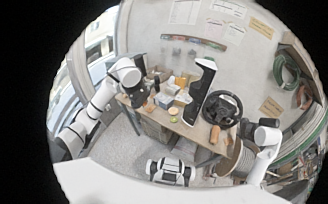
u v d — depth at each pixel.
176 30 0.502
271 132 0.200
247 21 0.194
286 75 0.334
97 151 0.907
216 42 0.491
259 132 0.232
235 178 1.032
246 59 0.497
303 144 0.389
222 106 0.505
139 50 0.777
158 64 0.890
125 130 1.252
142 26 0.469
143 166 1.033
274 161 0.858
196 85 0.396
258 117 0.836
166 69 0.865
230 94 0.452
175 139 1.355
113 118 1.281
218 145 0.546
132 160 1.036
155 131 1.070
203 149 1.346
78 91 0.404
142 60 0.213
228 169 0.821
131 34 0.564
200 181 1.063
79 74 0.298
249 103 0.789
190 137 0.542
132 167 0.982
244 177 0.865
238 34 0.352
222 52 0.554
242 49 0.447
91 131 0.179
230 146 0.557
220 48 0.494
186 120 0.577
